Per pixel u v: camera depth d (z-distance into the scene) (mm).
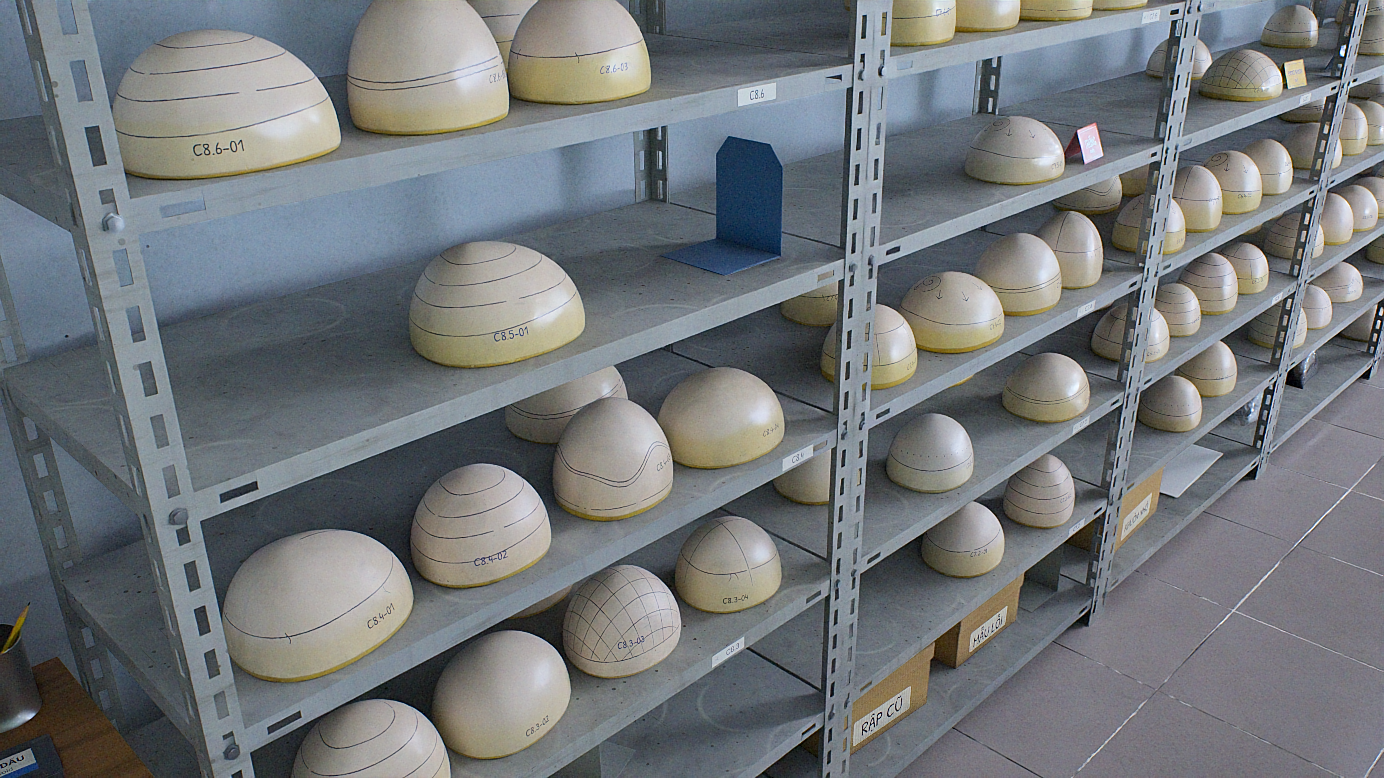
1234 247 3127
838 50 1666
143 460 1007
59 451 1496
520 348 1317
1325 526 3223
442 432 1774
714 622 1780
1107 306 3014
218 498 1071
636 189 1942
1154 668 2661
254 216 1592
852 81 1560
